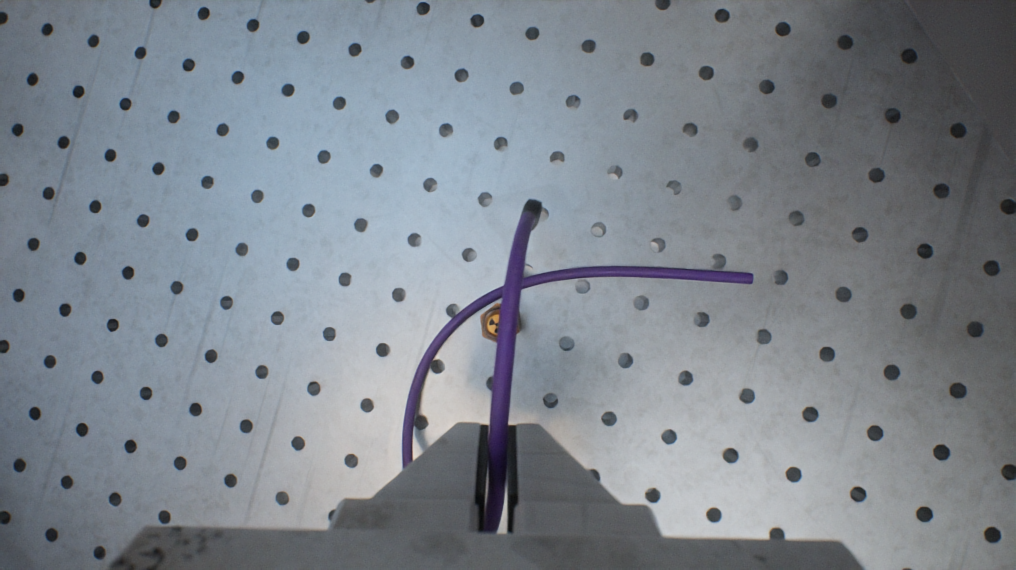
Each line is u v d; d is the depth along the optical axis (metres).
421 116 0.217
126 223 0.228
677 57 0.207
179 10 0.229
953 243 0.195
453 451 0.111
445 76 0.216
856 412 0.196
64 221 0.231
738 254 0.202
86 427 0.231
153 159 0.228
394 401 0.213
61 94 0.233
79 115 0.232
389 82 0.219
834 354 0.198
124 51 0.231
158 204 0.227
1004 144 0.193
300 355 0.218
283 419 0.218
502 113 0.213
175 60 0.229
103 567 0.223
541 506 0.093
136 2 0.232
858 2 0.202
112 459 0.224
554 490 0.100
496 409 0.112
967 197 0.195
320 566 0.068
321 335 0.217
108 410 0.225
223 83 0.226
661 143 0.207
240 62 0.226
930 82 0.198
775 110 0.203
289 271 0.220
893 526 0.193
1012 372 0.191
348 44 0.221
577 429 0.206
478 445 0.114
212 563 0.068
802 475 0.197
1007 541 0.189
